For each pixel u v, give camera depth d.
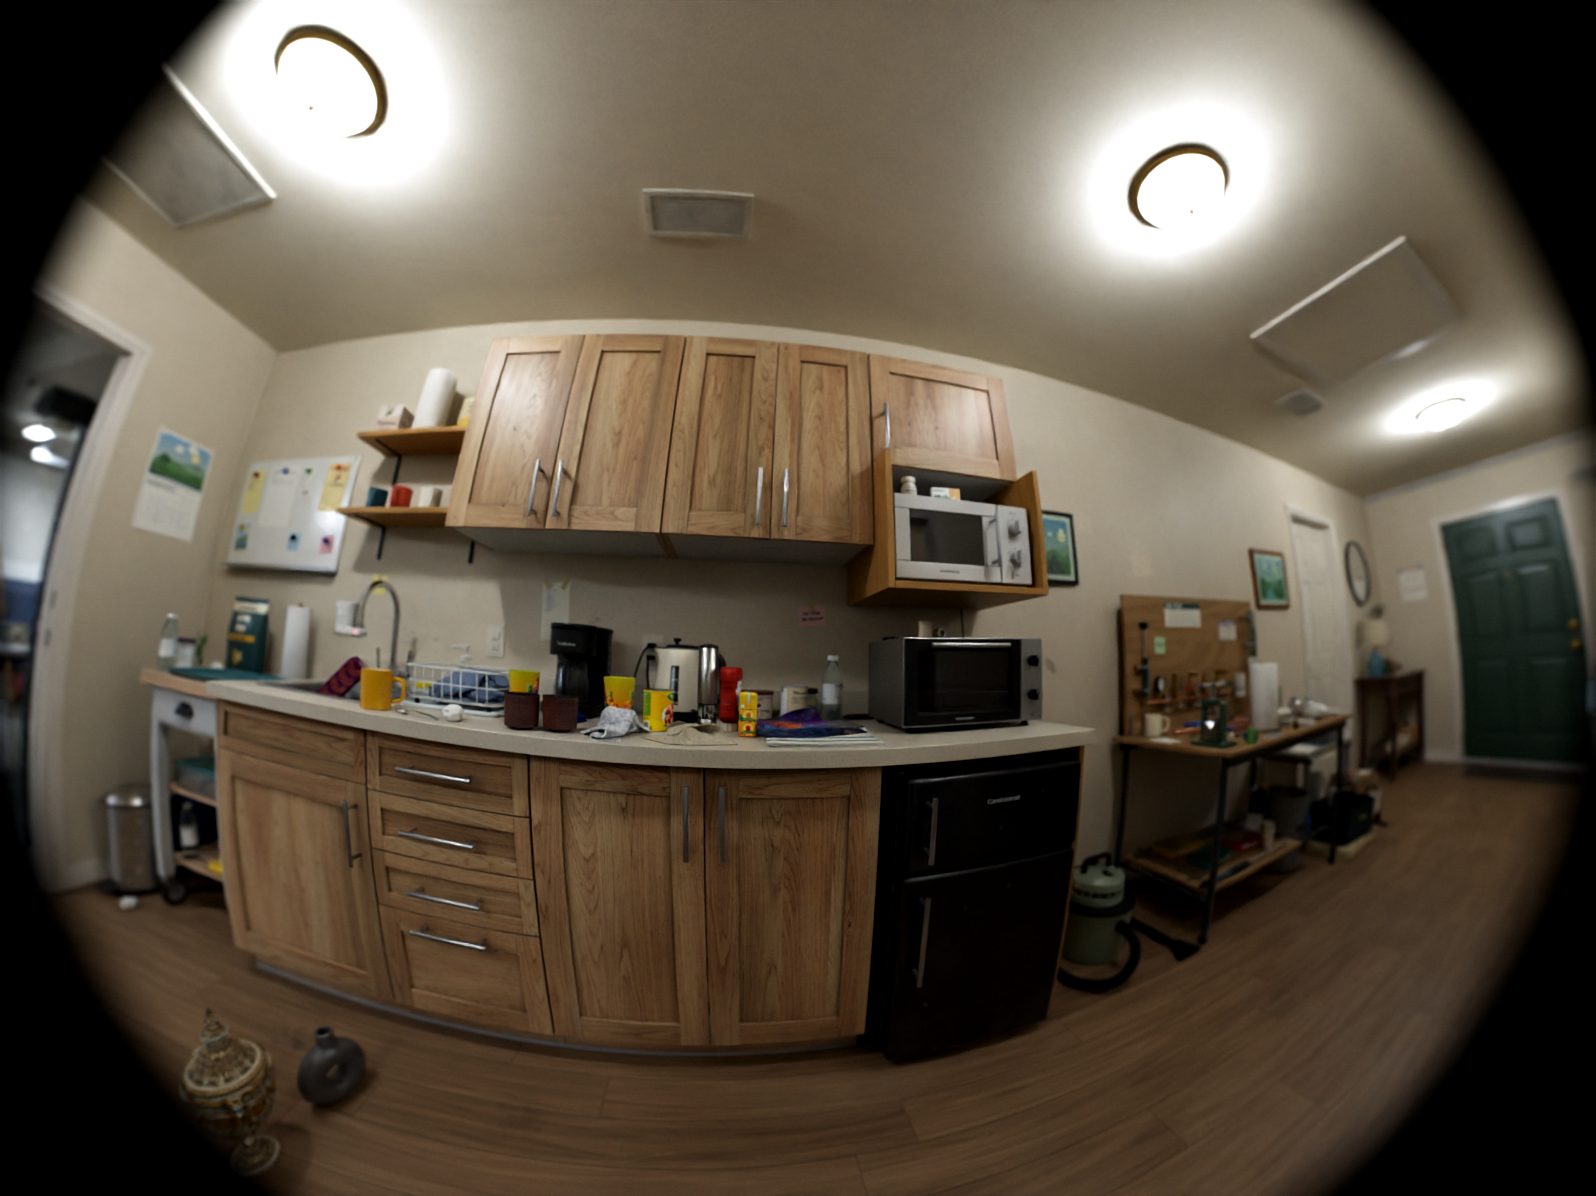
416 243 1.087
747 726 1.067
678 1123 0.611
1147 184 0.855
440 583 1.409
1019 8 0.520
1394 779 1.722
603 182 1.027
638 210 1.151
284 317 1.203
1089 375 1.889
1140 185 0.875
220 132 0.459
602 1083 0.690
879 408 1.412
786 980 0.861
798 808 0.940
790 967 0.869
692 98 0.797
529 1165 0.435
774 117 0.864
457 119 0.719
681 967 0.826
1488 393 0.994
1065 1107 0.587
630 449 1.277
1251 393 1.709
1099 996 0.937
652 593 1.529
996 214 1.123
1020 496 1.409
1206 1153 0.367
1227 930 1.054
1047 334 1.660
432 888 0.767
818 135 0.918
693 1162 0.516
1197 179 0.755
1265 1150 0.318
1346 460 2.065
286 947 0.630
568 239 1.228
